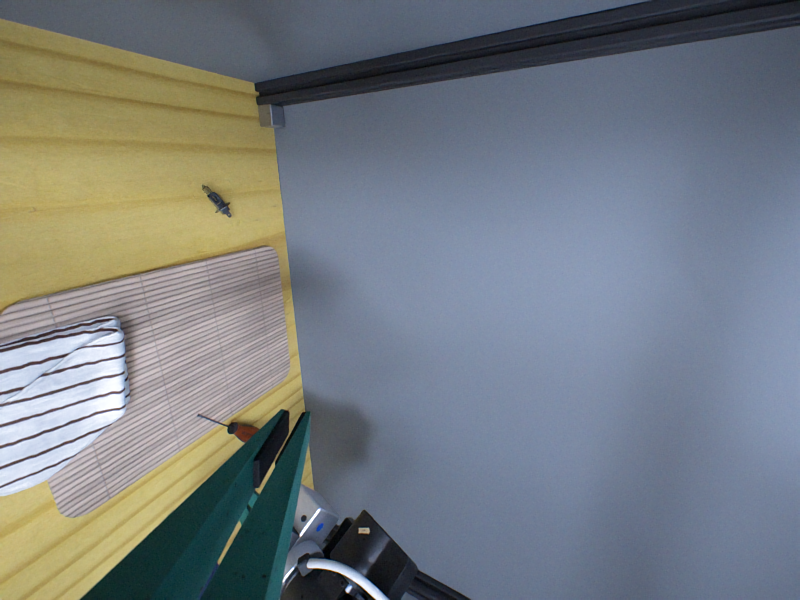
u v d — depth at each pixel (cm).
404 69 41.3
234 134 50.0
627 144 34.9
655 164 34.3
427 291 50.3
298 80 47.9
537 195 40.1
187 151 44.5
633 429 41.8
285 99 49.8
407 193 47.8
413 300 51.8
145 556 7.7
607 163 36.1
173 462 47.7
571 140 37.1
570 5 29.9
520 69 37.6
